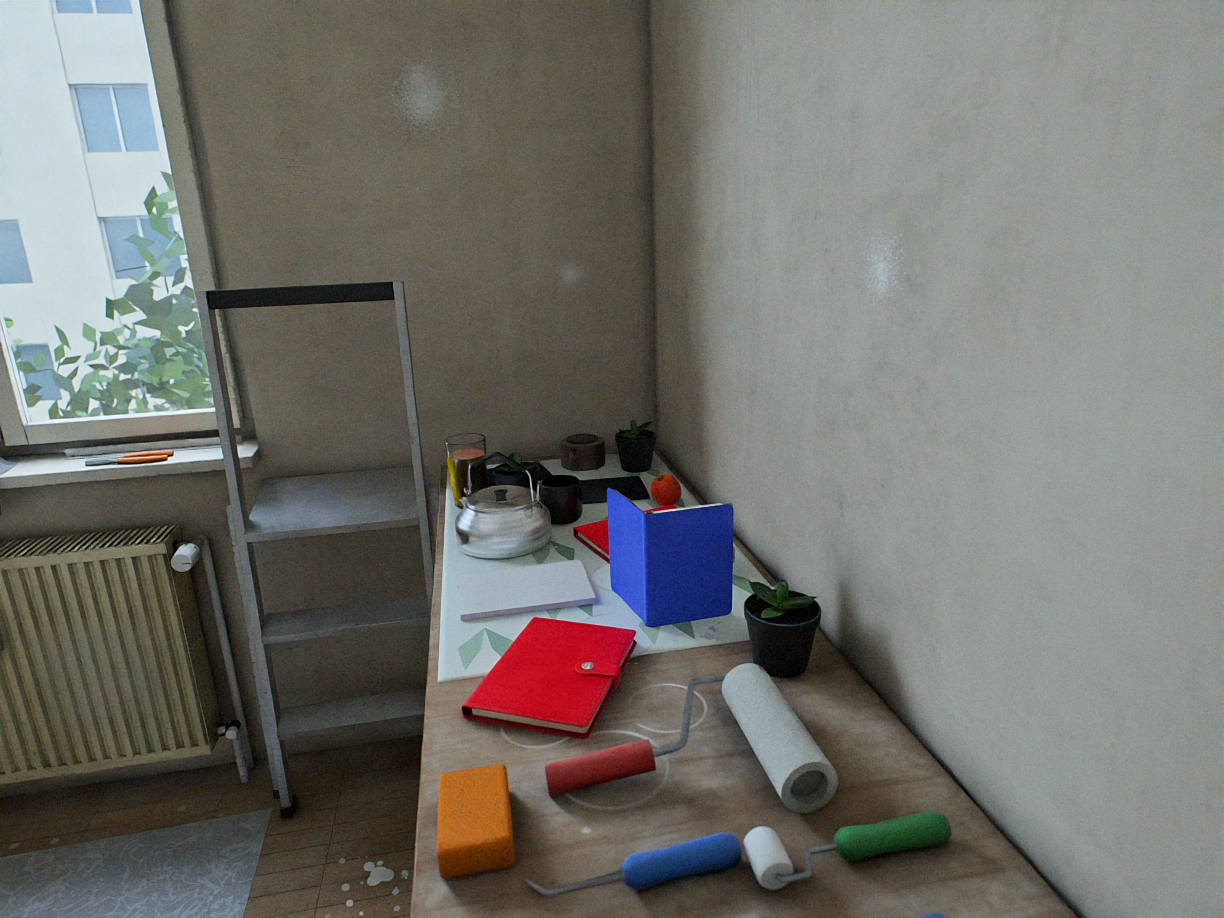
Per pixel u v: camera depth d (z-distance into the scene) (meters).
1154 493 0.547
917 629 0.869
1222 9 0.469
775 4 1.090
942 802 0.774
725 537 1.115
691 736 0.887
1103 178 0.566
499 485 1.473
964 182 0.721
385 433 1.905
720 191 1.385
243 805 1.921
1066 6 0.586
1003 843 0.721
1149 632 0.562
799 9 1.019
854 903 0.664
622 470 1.842
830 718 0.909
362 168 1.728
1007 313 0.679
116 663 1.810
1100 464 0.592
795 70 1.047
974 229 0.713
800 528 1.166
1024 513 0.680
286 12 1.617
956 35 0.714
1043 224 0.628
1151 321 0.537
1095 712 0.619
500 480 1.573
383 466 1.927
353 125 1.700
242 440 1.897
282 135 1.680
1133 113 0.537
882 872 0.695
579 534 1.450
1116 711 0.598
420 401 1.899
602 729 0.905
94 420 1.835
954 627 0.799
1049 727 0.673
